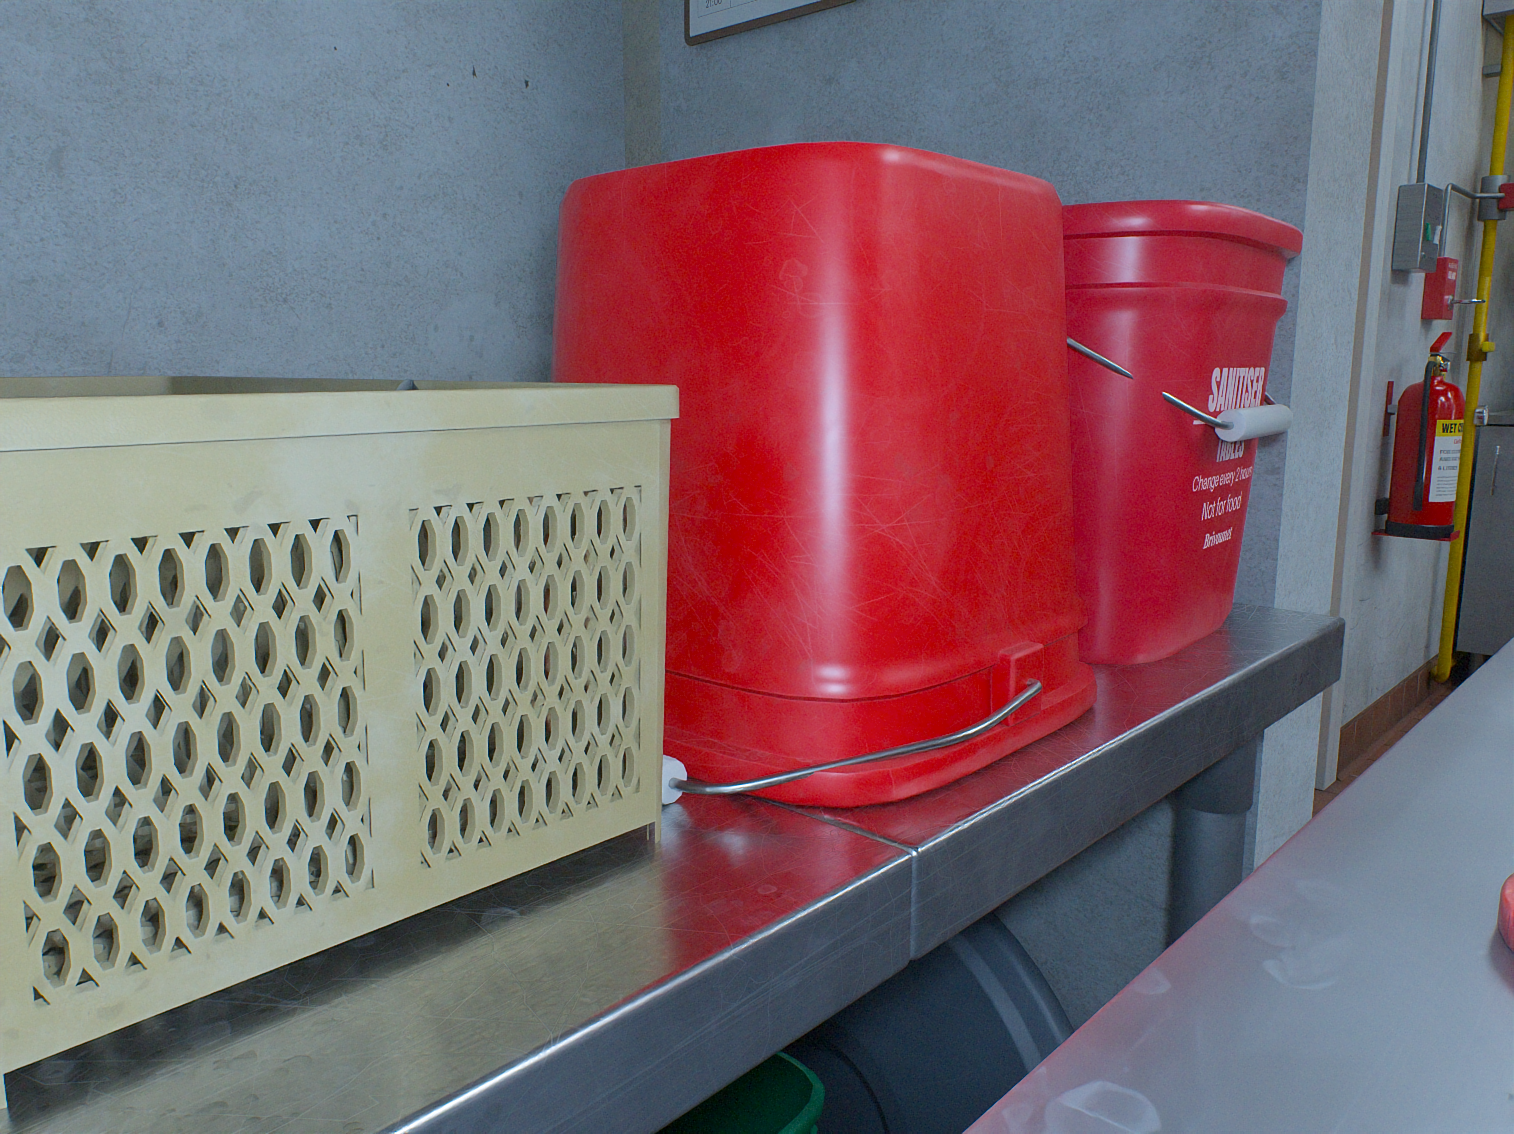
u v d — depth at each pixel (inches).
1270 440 32.64
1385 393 112.31
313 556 10.70
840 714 15.87
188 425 9.61
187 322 37.14
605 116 48.56
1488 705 12.76
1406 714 132.93
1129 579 22.78
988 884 16.00
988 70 37.20
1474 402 130.69
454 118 43.35
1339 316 34.48
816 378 15.52
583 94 47.59
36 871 12.66
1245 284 23.17
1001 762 17.67
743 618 16.31
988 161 37.62
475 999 11.10
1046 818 17.09
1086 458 22.47
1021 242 17.79
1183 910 28.58
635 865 14.06
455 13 42.87
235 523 10.12
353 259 41.05
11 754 9.25
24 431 8.74
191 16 36.15
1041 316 18.41
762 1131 38.75
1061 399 19.20
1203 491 23.44
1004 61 36.77
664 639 14.30
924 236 15.87
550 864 14.08
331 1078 9.87
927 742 16.12
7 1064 9.45
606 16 47.99
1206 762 21.79
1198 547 23.82
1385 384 111.94
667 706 17.44
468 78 43.58
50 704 9.26
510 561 12.54
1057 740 18.69
